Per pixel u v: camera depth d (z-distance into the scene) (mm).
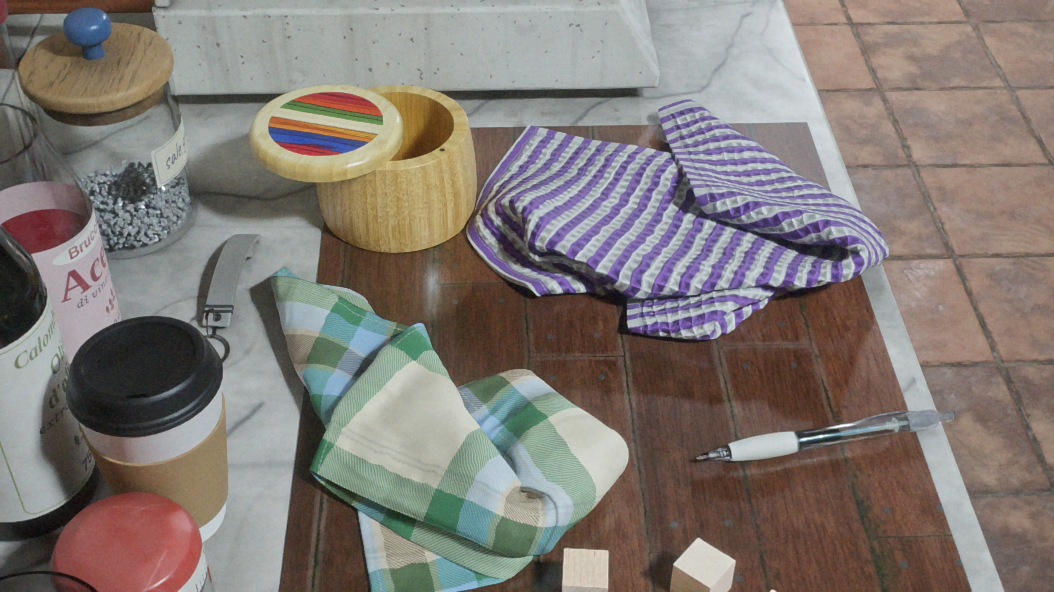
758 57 964
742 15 1010
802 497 653
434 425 642
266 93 897
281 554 627
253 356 728
